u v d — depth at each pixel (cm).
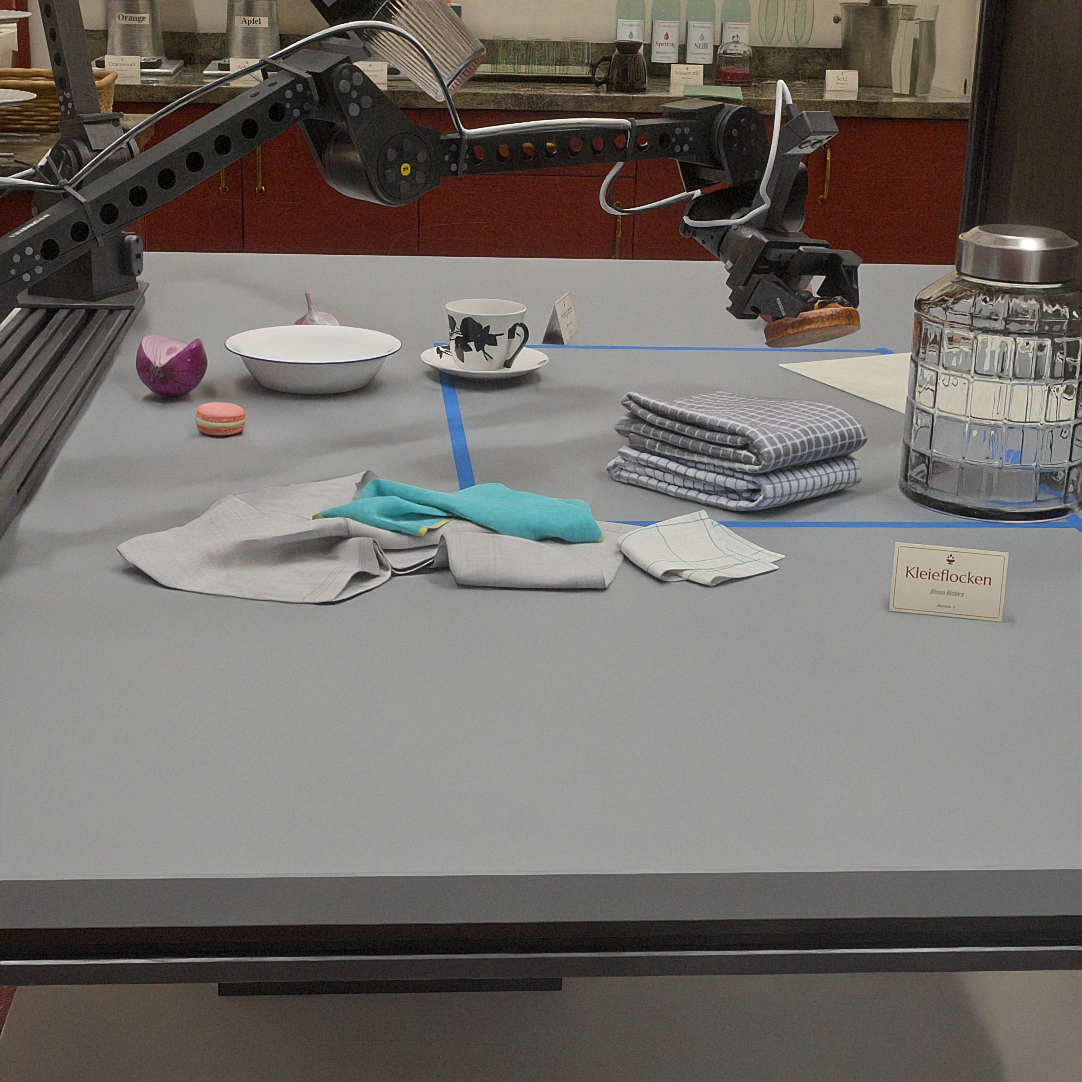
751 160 180.3
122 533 149.1
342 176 156.2
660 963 101.9
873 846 102.3
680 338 224.8
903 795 108.4
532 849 100.8
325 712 117.1
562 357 213.2
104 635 128.3
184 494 159.5
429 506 150.8
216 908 97.7
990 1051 189.1
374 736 114.0
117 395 190.7
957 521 158.8
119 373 199.6
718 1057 186.6
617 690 121.9
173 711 116.6
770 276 175.4
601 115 445.2
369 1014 192.0
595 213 452.4
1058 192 244.8
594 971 101.7
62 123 214.2
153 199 144.0
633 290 252.8
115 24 466.7
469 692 120.8
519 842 101.5
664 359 213.8
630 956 101.6
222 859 98.7
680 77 473.6
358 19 173.8
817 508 161.1
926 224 461.0
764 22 503.9
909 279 267.0
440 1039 188.2
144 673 122.2
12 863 97.6
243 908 97.8
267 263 263.7
